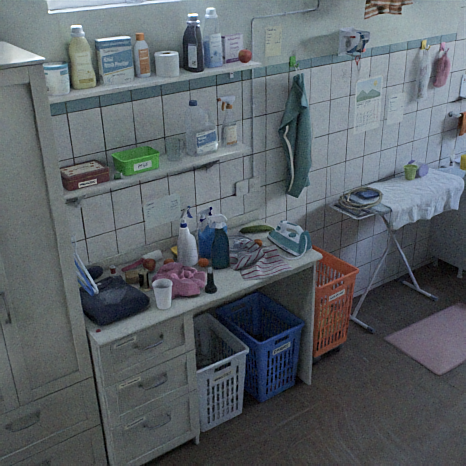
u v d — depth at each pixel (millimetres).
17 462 2679
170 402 2965
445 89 4178
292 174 3505
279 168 3557
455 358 3796
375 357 3830
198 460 3129
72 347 2634
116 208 3026
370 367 3746
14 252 2323
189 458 3142
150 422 2947
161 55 2743
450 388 3564
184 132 3094
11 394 2533
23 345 2491
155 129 2992
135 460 2970
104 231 3034
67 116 2714
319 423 3340
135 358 2747
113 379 2706
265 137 3413
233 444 3219
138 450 2969
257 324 3788
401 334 4026
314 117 3572
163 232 3244
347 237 4145
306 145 3453
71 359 2653
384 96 3851
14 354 2473
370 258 4380
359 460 3106
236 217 3478
